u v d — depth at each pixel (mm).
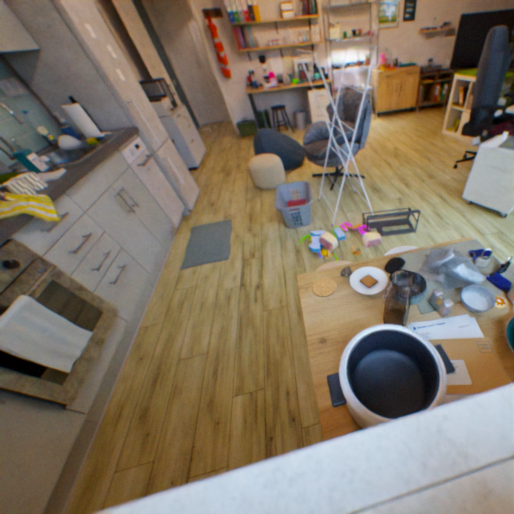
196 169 3764
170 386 1417
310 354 698
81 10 1758
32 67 1758
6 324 895
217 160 3996
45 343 1003
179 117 3441
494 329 710
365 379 578
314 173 3355
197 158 3753
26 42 1601
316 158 2705
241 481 290
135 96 2186
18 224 1065
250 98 4105
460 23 4387
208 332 1659
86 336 1180
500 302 759
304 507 271
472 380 612
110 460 1183
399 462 292
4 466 875
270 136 3290
